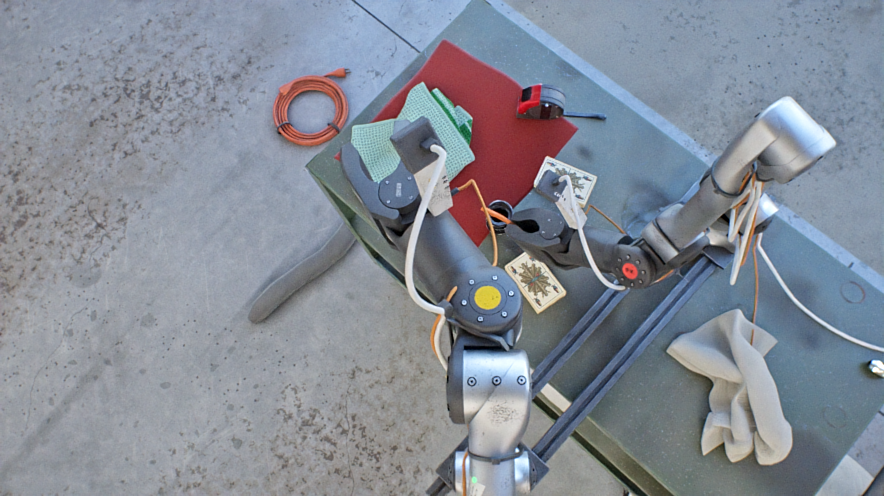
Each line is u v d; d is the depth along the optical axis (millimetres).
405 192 646
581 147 1222
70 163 2282
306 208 2173
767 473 1047
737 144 700
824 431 1058
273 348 2052
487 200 1206
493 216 1196
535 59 1279
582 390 1103
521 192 1206
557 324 1136
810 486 1038
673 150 1208
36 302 2150
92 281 2156
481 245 1184
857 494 1473
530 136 1235
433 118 1230
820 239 2025
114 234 2197
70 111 2339
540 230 1038
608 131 1227
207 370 2048
